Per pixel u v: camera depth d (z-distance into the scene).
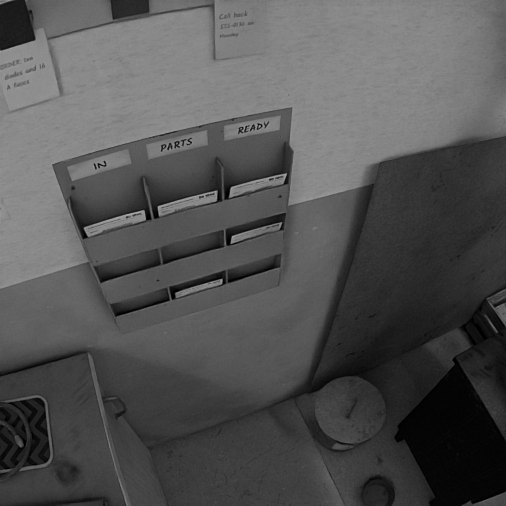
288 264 1.067
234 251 0.894
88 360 0.952
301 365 1.608
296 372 1.645
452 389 1.242
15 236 0.686
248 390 1.601
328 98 0.729
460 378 1.191
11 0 0.414
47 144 0.590
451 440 1.296
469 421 1.181
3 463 0.773
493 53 0.773
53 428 0.841
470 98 0.857
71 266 0.794
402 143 0.890
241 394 1.607
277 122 0.725
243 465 1.680
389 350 1.812
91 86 0.553
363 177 0.927
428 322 1.754
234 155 0.746
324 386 1.646
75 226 0.685
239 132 0.712
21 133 0.557
